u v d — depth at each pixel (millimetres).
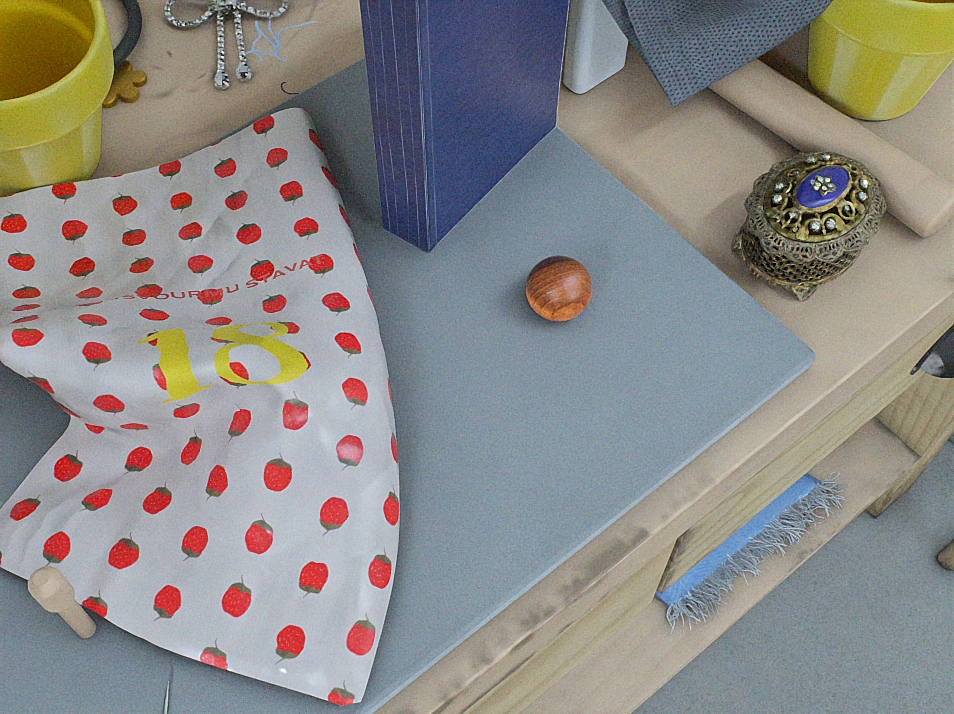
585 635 633
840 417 686
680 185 615
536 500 504
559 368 540
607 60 641
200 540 473
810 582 1443
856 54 594
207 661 457
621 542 507
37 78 613
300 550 467
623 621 681
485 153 566
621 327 552
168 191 592
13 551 480
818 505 1302
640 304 559
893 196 587
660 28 591
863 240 553
